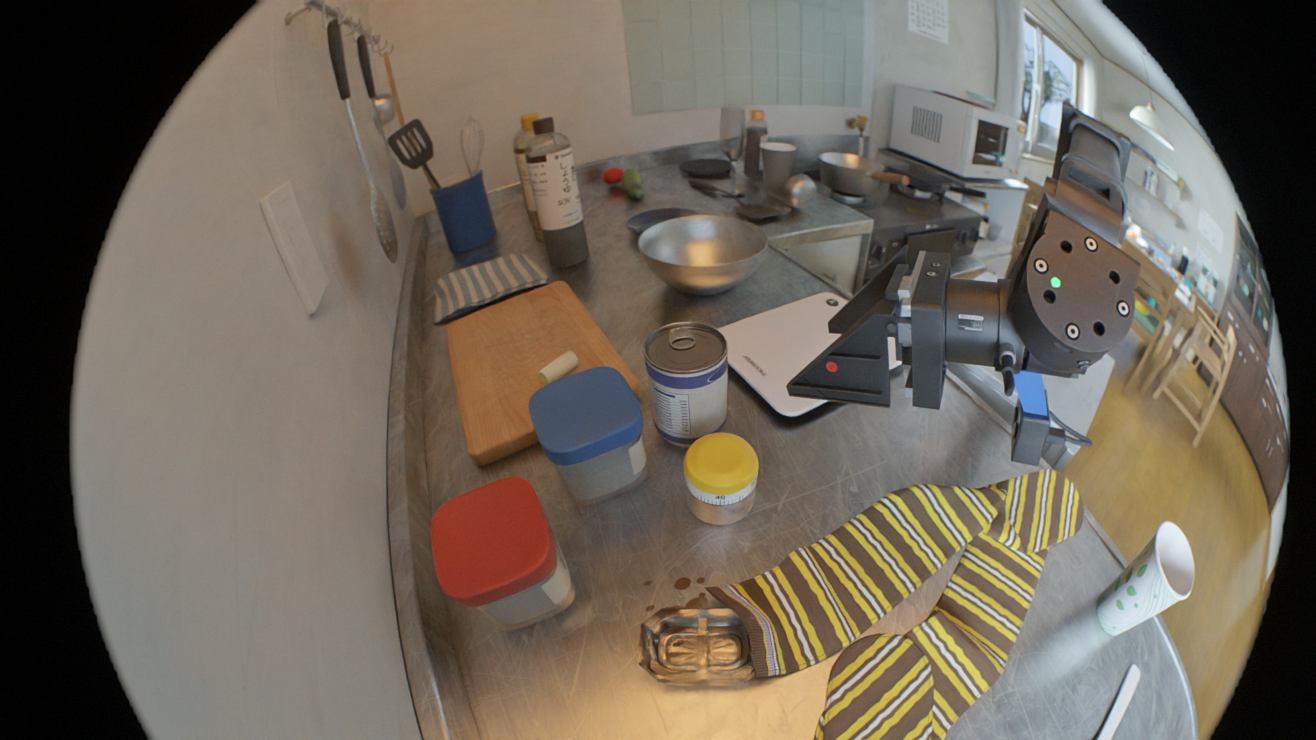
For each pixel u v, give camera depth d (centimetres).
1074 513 34.9
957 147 111.2
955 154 113.7
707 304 62.2
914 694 26.9
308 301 27.5
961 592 32.0
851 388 27.8
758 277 66.9
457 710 25.9
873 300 32.1
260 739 8.7
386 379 46.5
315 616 18.1
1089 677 23.7
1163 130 65.2
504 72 79.7
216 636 9.3
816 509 39.2
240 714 8.3
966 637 27.9
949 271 26.6
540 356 53.1
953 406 46.6
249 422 17.3
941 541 35.5
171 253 9.1
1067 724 21.6
